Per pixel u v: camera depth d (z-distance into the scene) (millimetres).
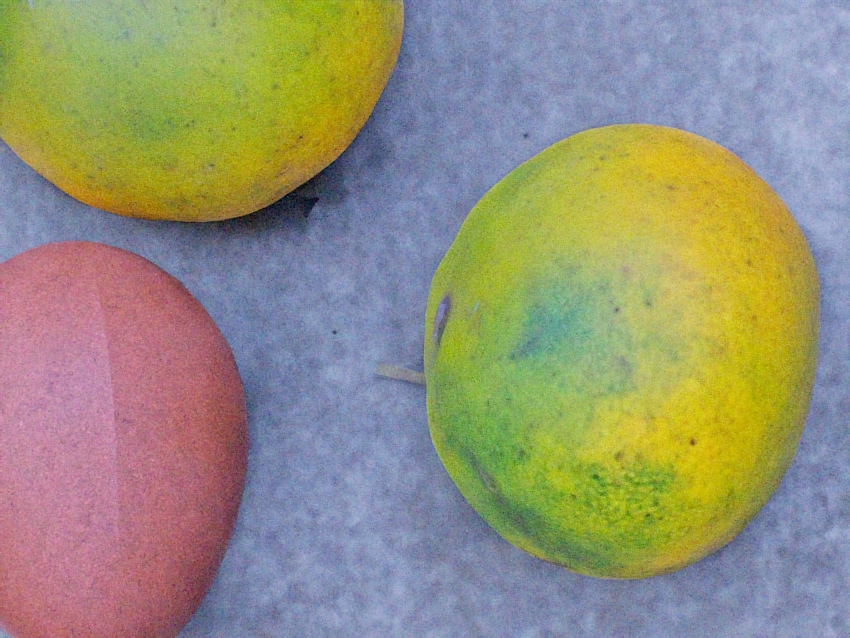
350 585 380
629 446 305
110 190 342
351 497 381
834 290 386
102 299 332
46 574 321
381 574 380
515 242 317
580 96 389
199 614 379
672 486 308
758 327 307
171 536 326
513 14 390
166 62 325
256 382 383
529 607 380
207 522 332
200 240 385
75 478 319
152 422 325
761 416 308
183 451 328
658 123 389
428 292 385
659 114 389
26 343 326
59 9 326
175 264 385
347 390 383
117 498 321
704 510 312
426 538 381
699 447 305
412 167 387
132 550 322
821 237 387
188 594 332
